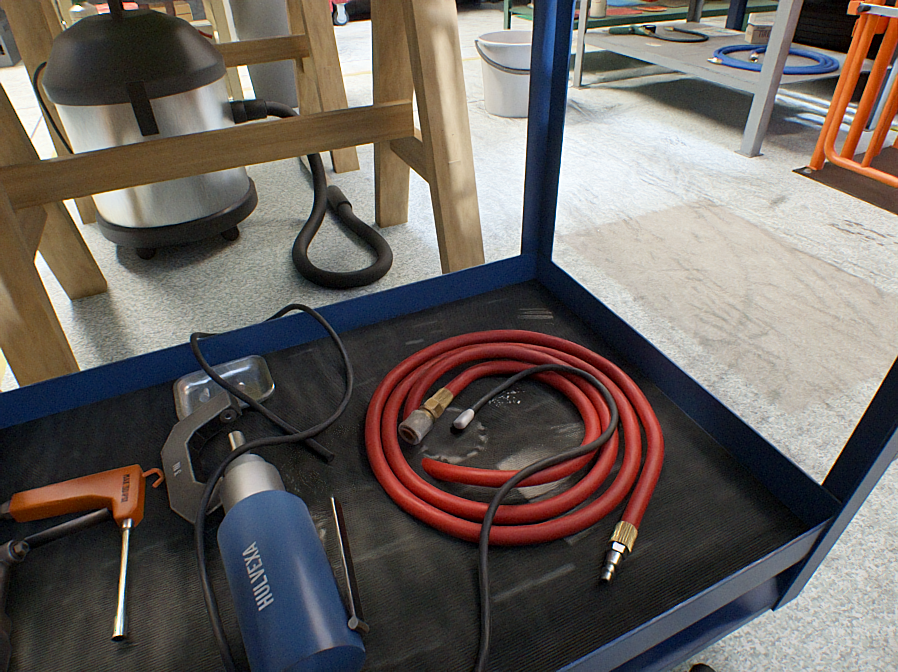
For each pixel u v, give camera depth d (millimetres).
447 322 679
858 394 842
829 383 863
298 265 1141
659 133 1803
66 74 984
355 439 535
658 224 1298
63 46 989
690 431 531
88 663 376
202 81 1070
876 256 1164
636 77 2383
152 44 1005
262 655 326
